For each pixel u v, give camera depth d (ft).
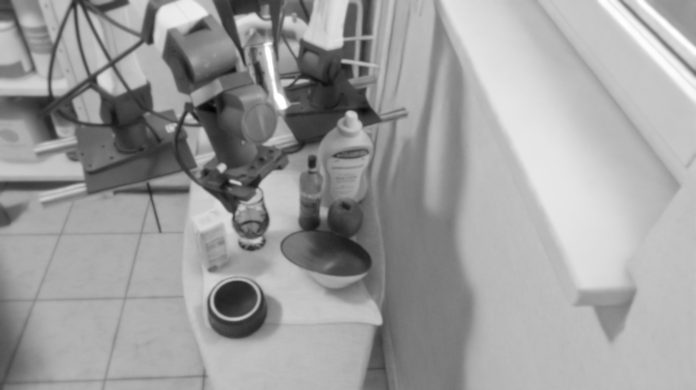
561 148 2.136
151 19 2.130
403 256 5.045
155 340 5.596
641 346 1.631
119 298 5.934
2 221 6.466
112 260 6.297
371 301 2.723
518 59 2.637
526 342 2.435
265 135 2.186
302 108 3.717
